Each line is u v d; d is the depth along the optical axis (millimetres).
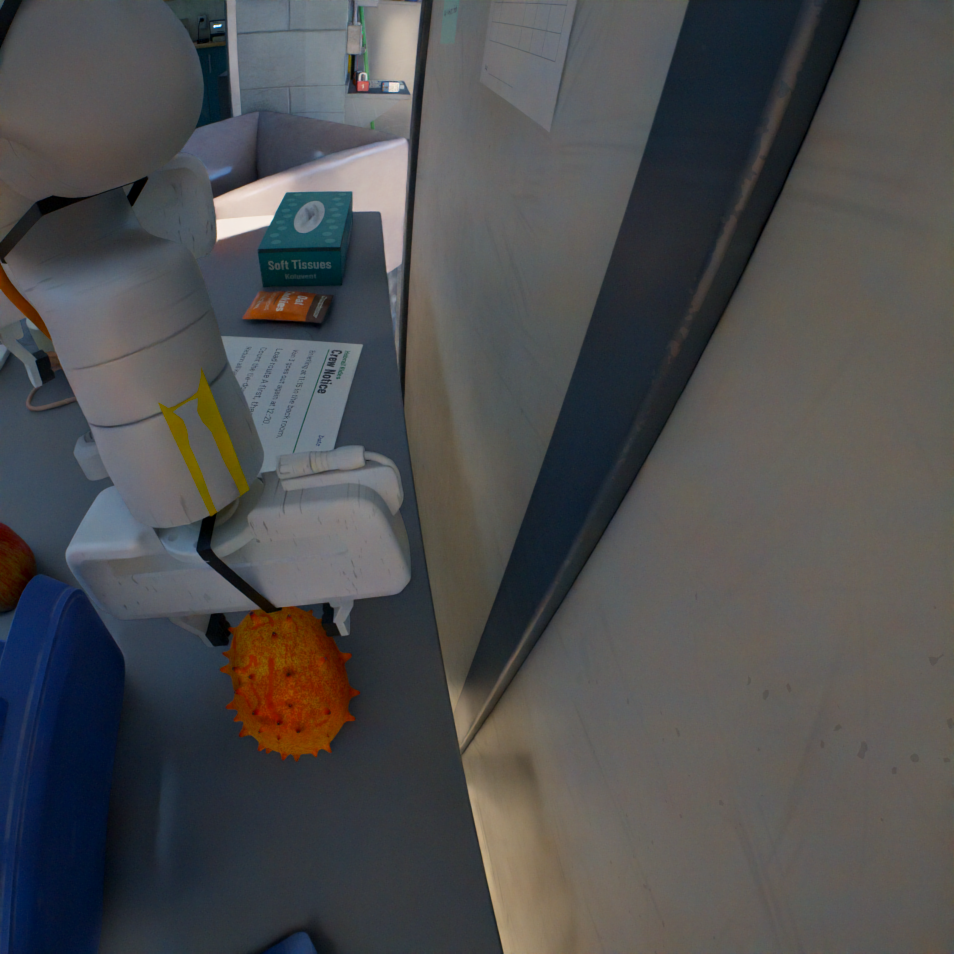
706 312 147
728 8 97
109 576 230
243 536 224
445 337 640
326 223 666
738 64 101
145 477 176
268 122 1330
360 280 685
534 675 372
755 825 135
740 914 135
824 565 115
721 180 120
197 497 192
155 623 343
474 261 459
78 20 76
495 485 445
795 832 117
